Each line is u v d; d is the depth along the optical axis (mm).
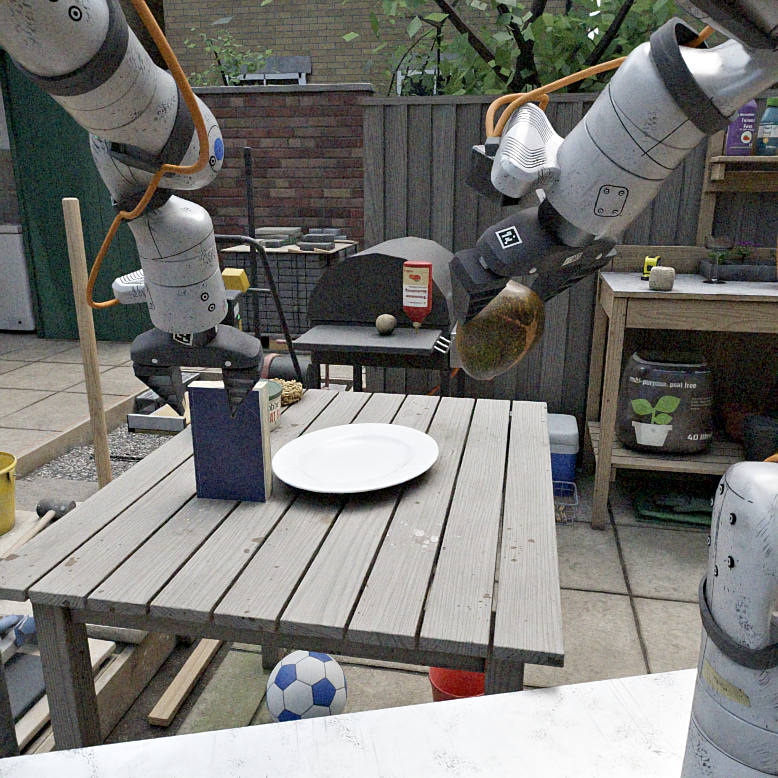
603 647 1861
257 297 3746
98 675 1575
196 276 643
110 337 5326
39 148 4991
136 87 473
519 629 761
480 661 813
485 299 562
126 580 852
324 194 5527
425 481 1134
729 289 2271
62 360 4801
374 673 1764
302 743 651
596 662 1804
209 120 572
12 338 5464
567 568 2241
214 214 5738
